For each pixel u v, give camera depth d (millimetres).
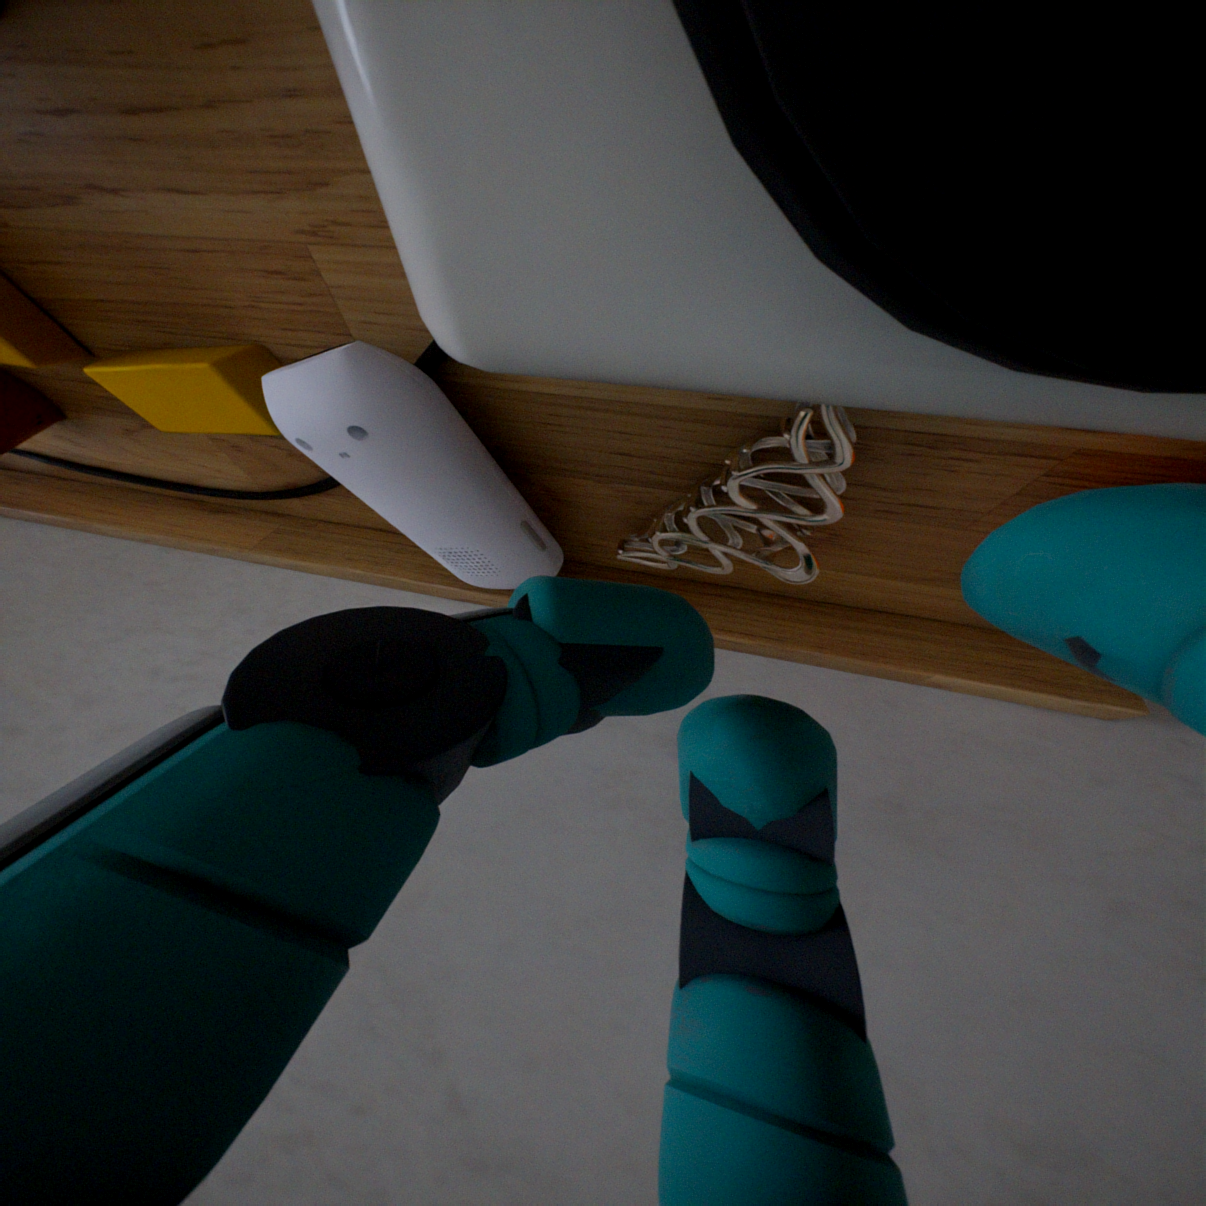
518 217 51
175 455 223
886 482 138
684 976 59
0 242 130
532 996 130
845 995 54
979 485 131
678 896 146
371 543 240
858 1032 52
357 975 133
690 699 59
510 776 173
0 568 251
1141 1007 128
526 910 144
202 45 81
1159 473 115
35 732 185
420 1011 128
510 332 65
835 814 69
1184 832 159
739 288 53
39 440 242
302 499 236
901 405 64
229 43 80
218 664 208
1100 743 182
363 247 108
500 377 134
